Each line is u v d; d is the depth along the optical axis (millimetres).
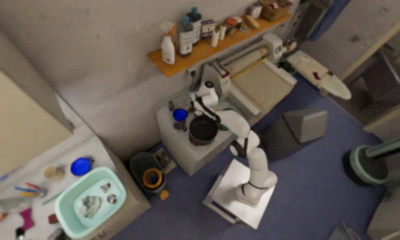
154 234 1747
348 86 3194
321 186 2172
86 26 719
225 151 2286
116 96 1148
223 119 1084
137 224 1776
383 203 1982
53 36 661
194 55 1092
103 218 931
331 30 2373
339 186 2193
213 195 1400
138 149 1963
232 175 1497
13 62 484
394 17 1802
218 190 1424
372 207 2090
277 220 1926
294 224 1919
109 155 1261
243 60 1675
